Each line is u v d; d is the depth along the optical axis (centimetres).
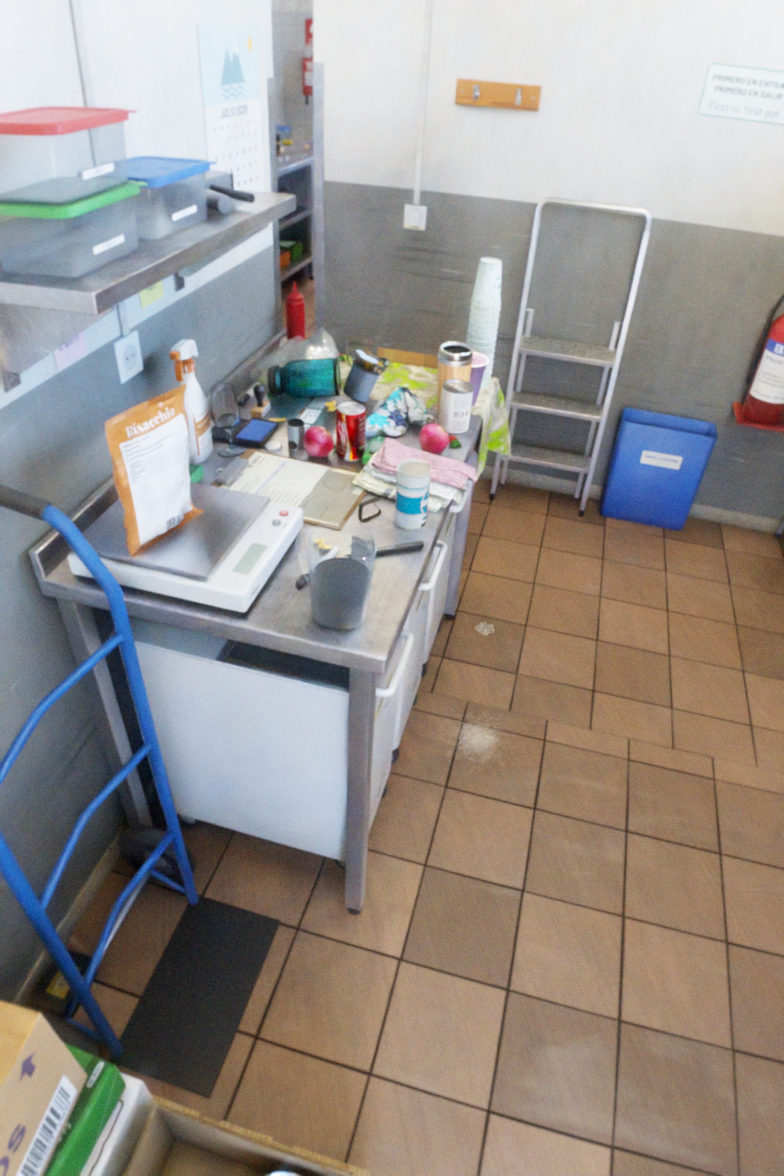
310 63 629.8
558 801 202.4
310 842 172.2
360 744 132.3
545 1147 137.6
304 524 144.2
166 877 170.1
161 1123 114.9
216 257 149.6
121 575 123.6
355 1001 158.3
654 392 294.9
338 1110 141.3
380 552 137.2
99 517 131.0
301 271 591.8
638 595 277.1
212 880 179.0
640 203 254.9
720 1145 138.1
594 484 327.2
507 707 229.3
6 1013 90.0
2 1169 85.4
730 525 319.5
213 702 148.7
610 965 166.8
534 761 213.2
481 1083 146.4
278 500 149.8
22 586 127.0
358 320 310.3
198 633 146.4
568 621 263.1
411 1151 136.2
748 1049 152.8
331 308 310.2
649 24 222.4
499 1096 144.6
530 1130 139.8
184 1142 123.5
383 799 200.4
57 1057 96.3
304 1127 138.6
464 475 154.6
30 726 100.8
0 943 140.0
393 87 253.1
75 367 128.6
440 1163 134.8
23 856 142.6
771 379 263.0
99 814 169.7
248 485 153.9
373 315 307.2
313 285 563.0
